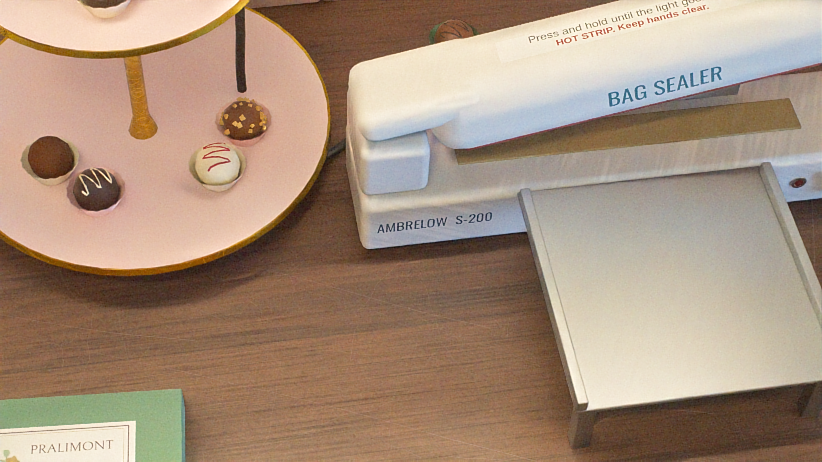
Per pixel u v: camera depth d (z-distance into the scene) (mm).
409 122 846
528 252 926
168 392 817
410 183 880
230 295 899
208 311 892
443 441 844
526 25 864
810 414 859
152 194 915
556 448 844
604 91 847
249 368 869
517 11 1052
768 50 844
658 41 840
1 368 863
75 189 893
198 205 911
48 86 966
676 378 817
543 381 870
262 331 885
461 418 854
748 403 866
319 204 943
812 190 940
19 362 866
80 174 894
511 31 862
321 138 936
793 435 854
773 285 857
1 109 950
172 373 865
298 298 900
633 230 878
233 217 903
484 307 900
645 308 845
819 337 837
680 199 893
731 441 850
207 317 889
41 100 958
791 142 923
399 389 864
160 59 983
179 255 880
